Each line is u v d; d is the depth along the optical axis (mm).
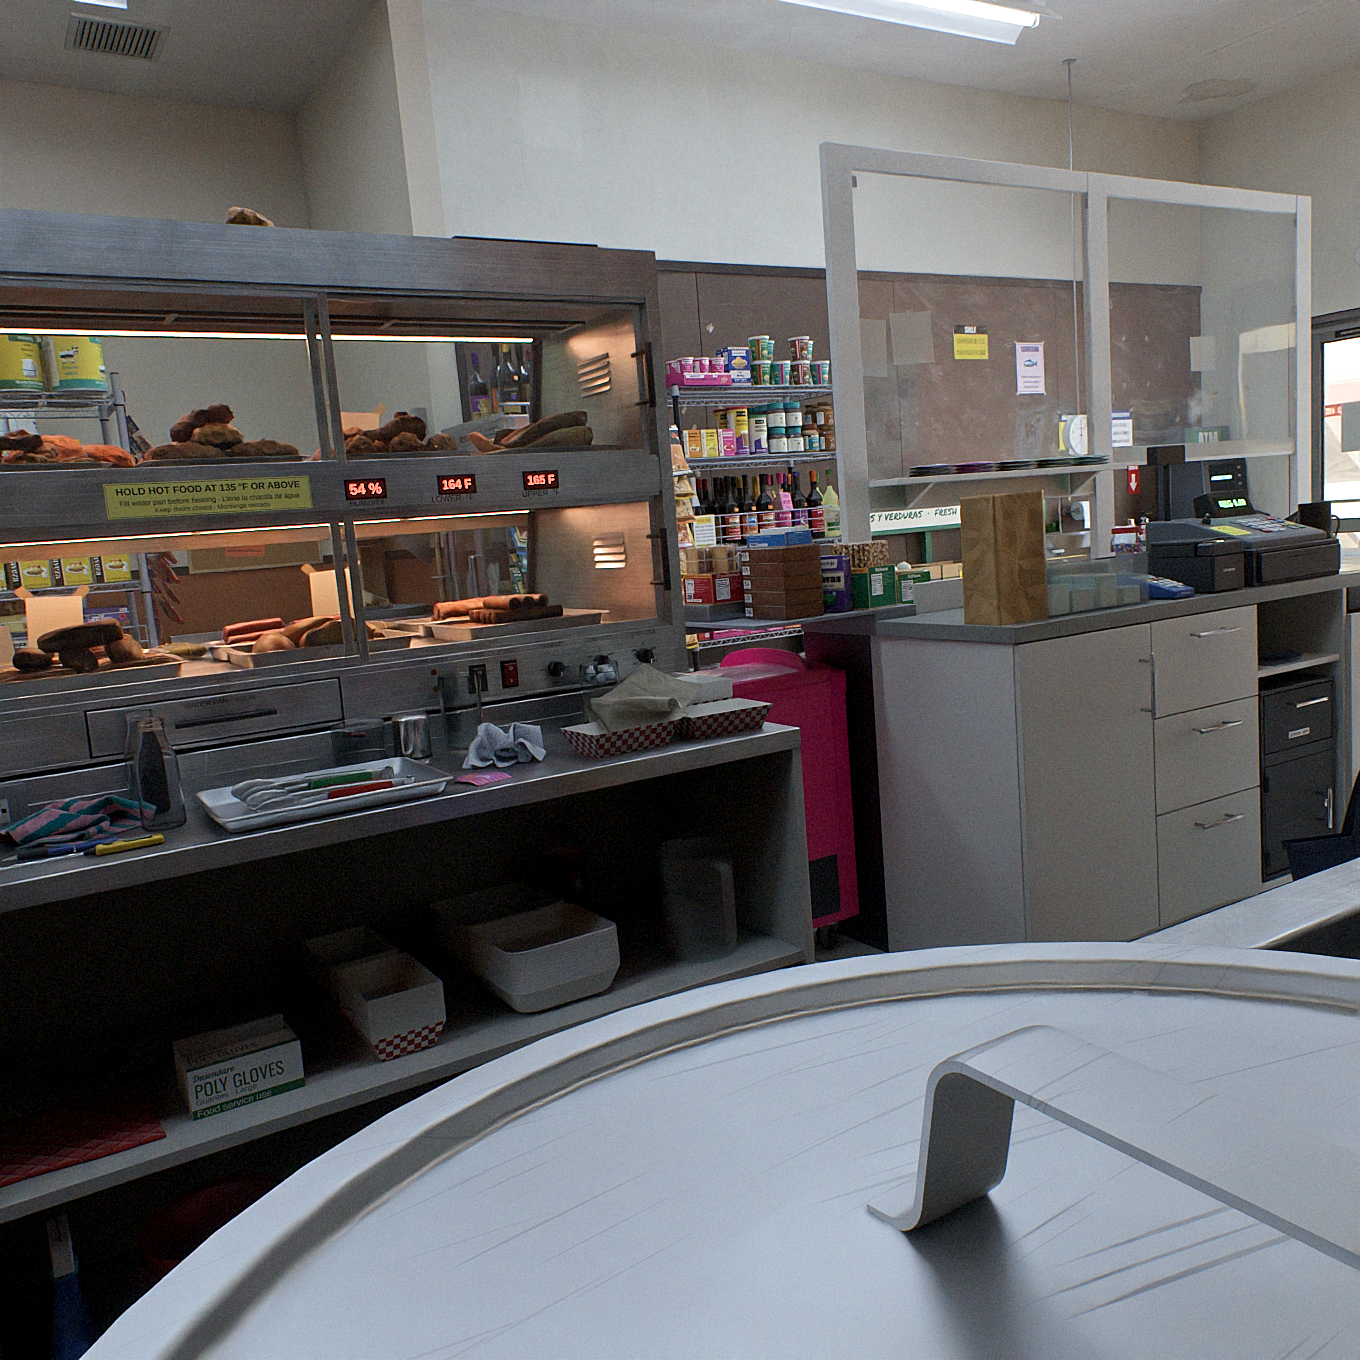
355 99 5223
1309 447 4687
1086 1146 182
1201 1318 142
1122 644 3007
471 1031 1868
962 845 3069
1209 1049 216
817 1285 155
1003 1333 142
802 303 5908
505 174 5052
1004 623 2871
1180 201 4182
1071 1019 235
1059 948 263
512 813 2320
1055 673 2886
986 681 2916
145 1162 1553
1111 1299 146
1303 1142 125
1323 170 6773
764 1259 161
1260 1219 115
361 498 1971
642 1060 235
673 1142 198
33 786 1753
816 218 5914
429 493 2032
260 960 2088
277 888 2094
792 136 5804
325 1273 174
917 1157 183
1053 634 2872
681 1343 147
